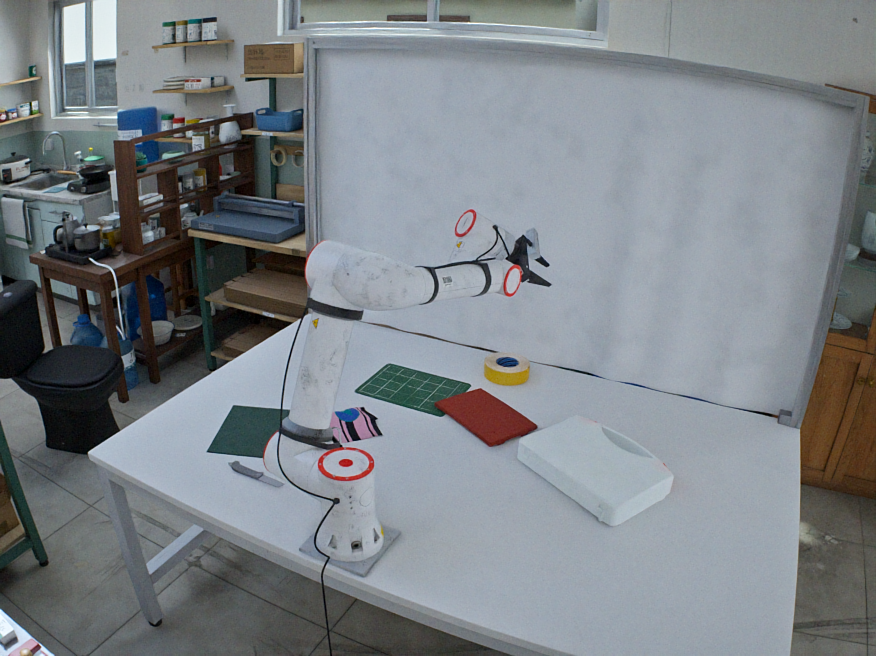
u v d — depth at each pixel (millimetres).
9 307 2606
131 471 1671
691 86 1794
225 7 3599
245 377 2167
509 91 2043
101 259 3159
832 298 1772
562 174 2062
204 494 1616
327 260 1410
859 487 2646
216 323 3906
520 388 2168
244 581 2267
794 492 1659
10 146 4606
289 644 2020
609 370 2223
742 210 1860
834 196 1720
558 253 2162
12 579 2086
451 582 1393
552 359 2309
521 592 1368
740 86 1730
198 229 3343
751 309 1943
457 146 2184
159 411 1950
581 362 2277
